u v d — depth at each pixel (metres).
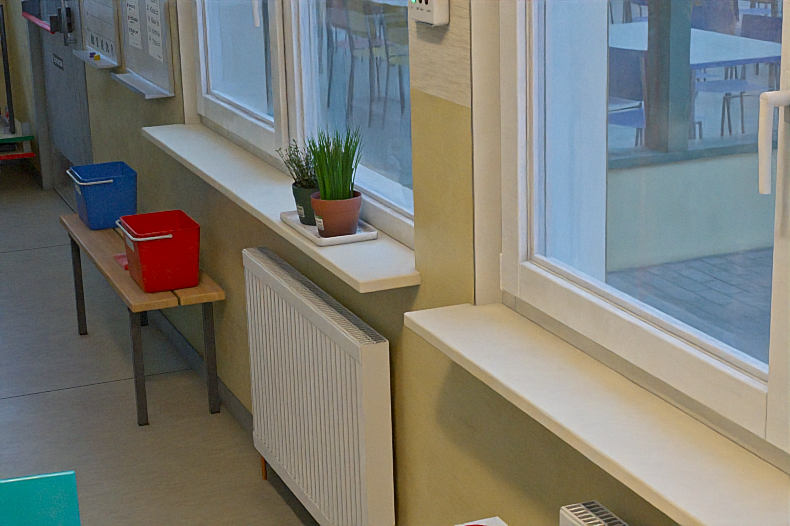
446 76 2.896
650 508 2.367
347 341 3.350
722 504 2.015
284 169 4.177
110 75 6.047
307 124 4.017
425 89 3.002
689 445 2.214
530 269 2.748
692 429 2.274
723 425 2.247
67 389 5.131
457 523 3.146
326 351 3.507
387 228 3.476
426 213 3.083
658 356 2.357
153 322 5.839
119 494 4.274
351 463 3.443
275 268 3.905
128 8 5.484
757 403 2.117
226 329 4.793
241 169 4.241
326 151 3.474
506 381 2.502
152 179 5.550
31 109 8.303
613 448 2.212
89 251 5.176
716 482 2.084
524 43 2.684
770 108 1.922
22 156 8.105
